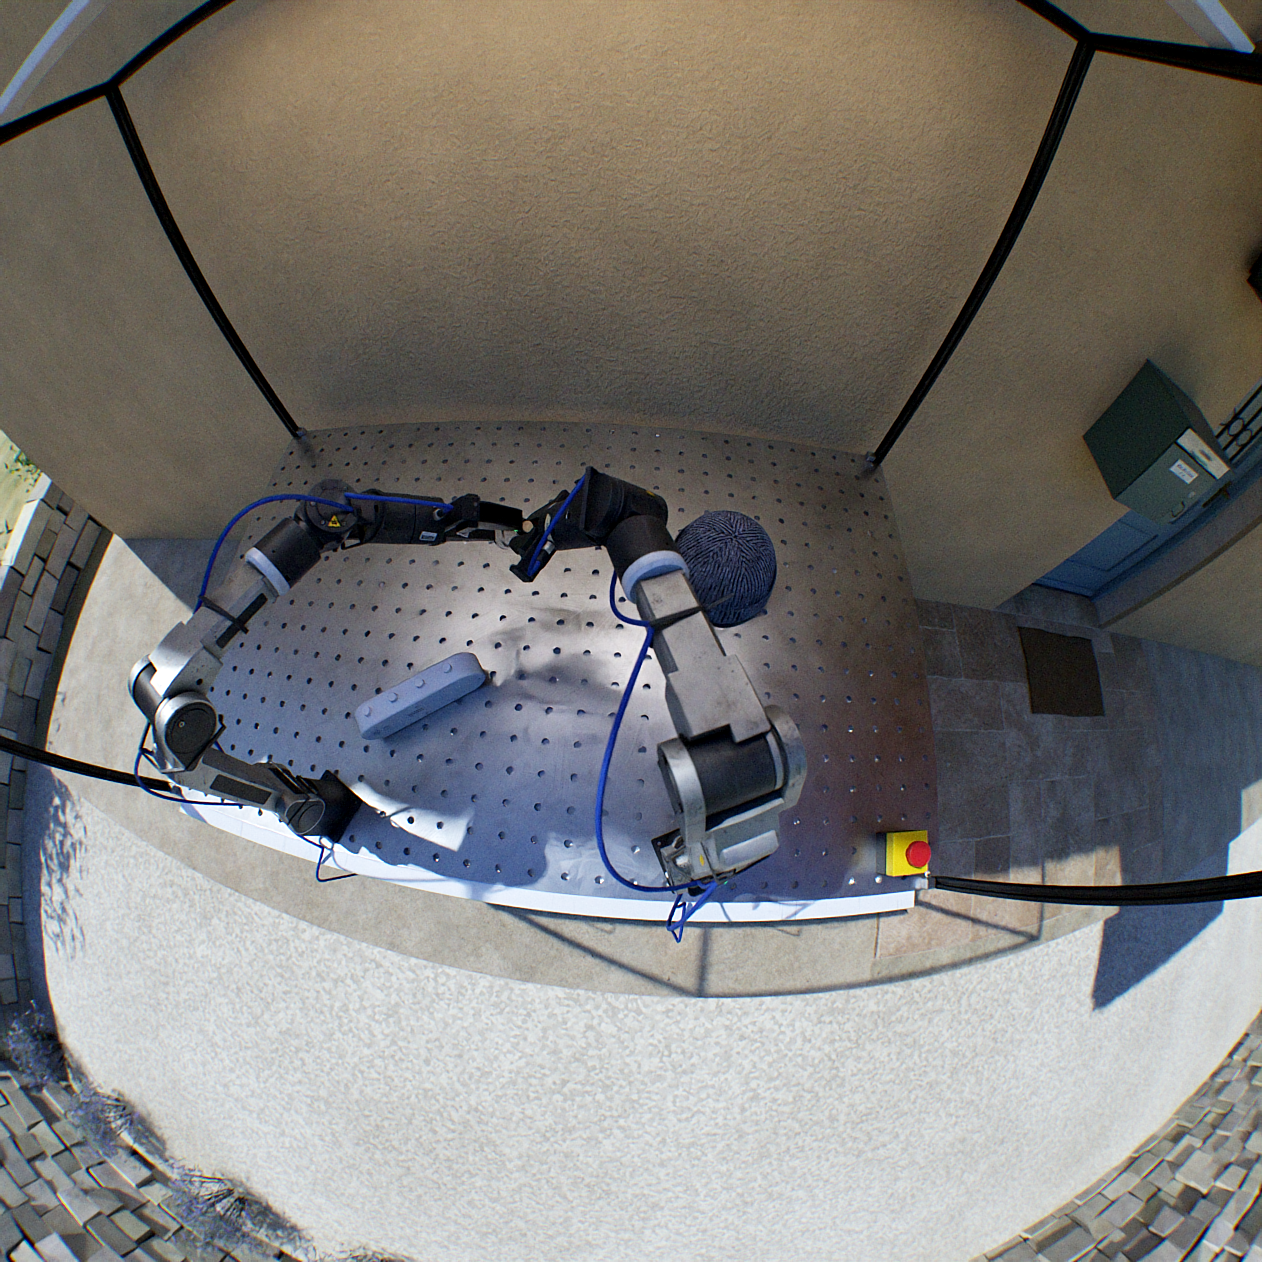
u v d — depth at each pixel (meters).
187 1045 0.965
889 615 0.781
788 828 0.644
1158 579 1.199
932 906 1.193
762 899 0.604
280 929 1.282
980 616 1.607
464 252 0.652
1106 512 0.922
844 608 0.786
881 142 0.370
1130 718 1.402
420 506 0.470
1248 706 1.326
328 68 0.264
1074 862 1.185
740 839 0.307
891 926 1.179
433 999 1.232
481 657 0.749
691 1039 1.191
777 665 0.745
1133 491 0.607
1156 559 1.192
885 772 0.673
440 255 0.655
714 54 0.302
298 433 0.954
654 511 0.409
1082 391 0.628
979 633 1.577
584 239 0.629
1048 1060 0.910
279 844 0.619
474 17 0.240
